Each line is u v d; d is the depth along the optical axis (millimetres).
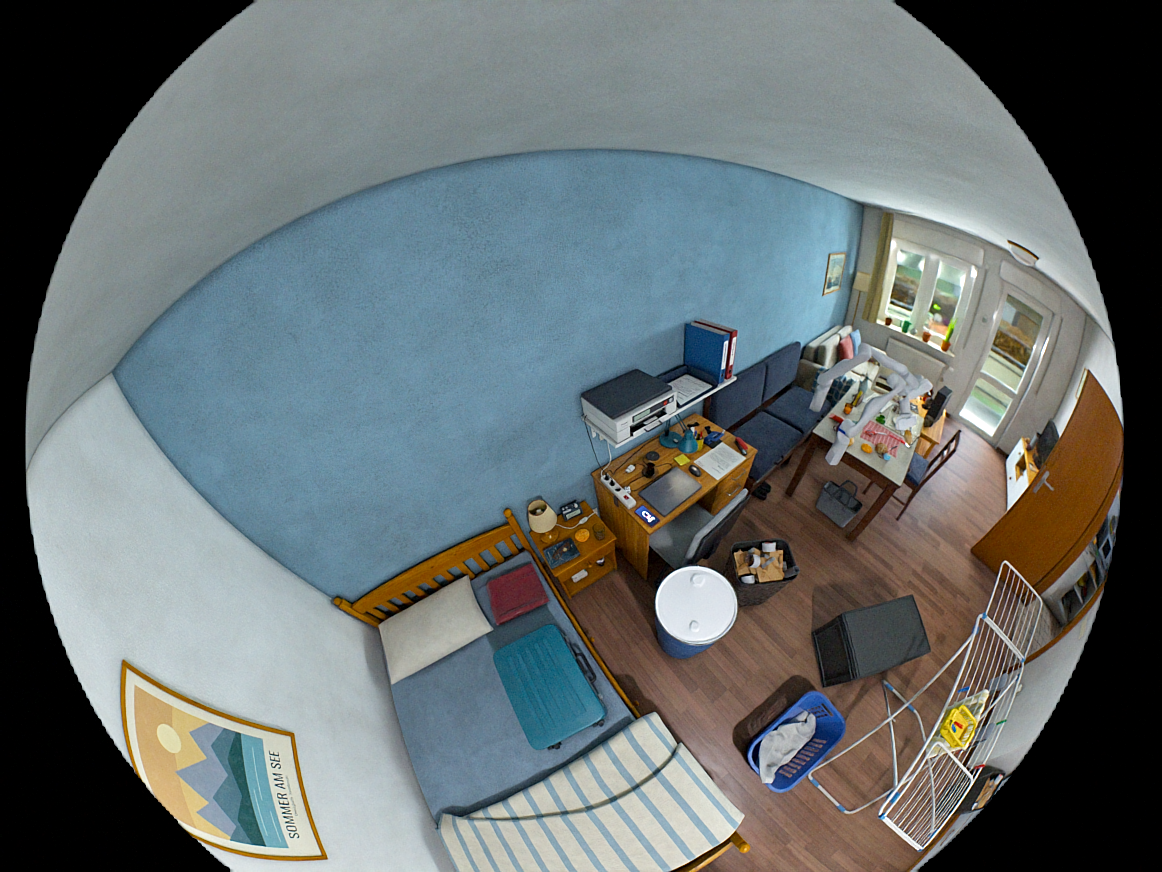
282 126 168
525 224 976
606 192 1039
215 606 574
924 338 2305
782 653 1410
